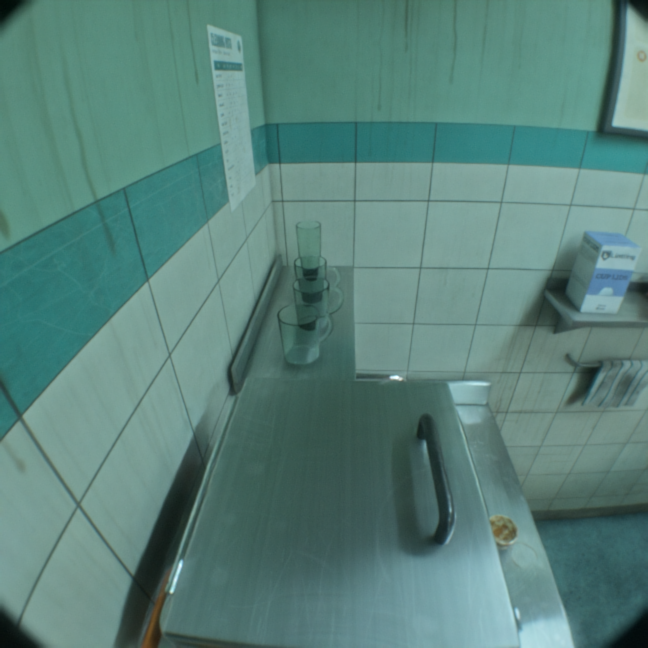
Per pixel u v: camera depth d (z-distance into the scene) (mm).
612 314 992
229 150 657
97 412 311
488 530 327
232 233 691
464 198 1008
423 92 879
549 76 833
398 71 858
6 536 205
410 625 264
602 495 1689
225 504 357
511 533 909
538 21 772
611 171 936
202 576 298
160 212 420
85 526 287
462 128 916
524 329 1215
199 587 290
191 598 283
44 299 251
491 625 259
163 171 422
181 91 455
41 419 246
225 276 655
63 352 271
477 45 814
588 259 969
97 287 312
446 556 310
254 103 823
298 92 896
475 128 913
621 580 1494
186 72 465
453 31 803
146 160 384
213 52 552
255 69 818
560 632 716
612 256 911
